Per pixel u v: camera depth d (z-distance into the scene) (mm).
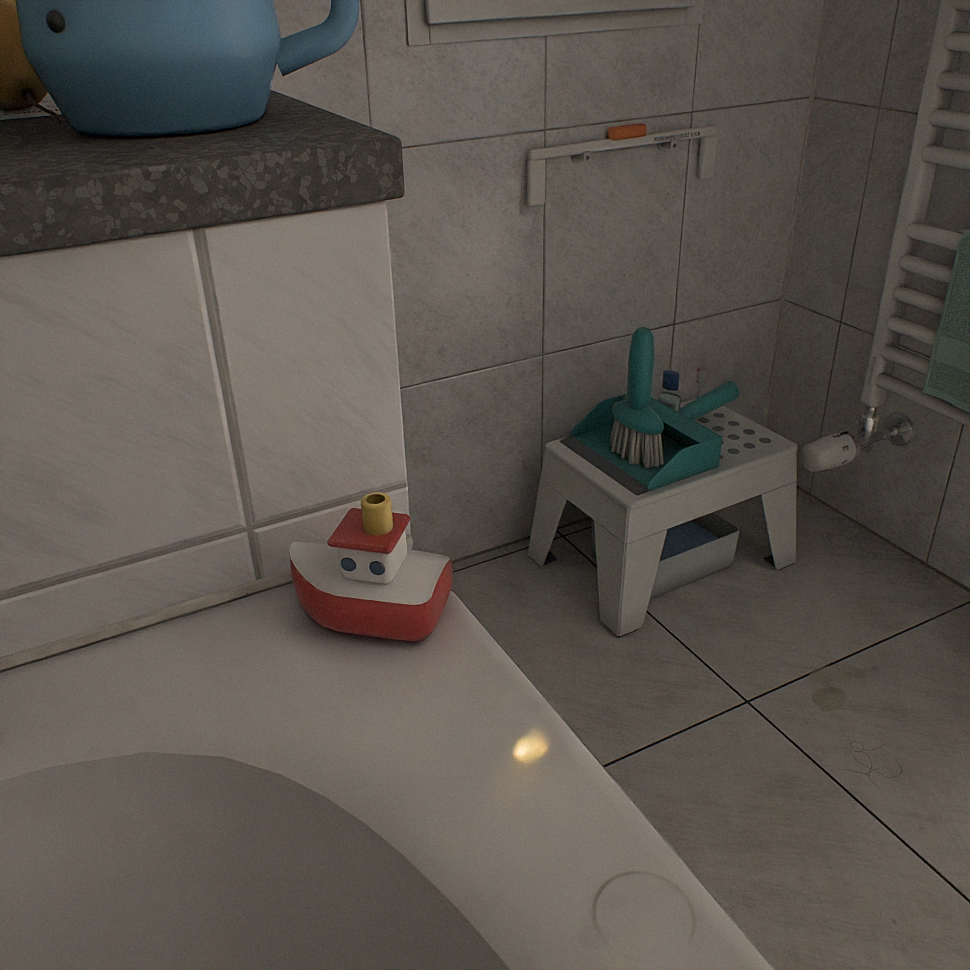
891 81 1322
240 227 447
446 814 397
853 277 1470
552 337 1421
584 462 1366
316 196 450
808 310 1573
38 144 465
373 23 1096
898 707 1217
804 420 1646
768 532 1437
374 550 474
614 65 1268
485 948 353
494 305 1347
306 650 491
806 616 1383
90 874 437
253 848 436
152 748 441
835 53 1393
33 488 455
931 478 1436
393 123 1160
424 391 1356
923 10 1252
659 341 1528
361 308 495
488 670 474
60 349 433
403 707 453
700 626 1369
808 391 1620
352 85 1116
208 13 443
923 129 1195
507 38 1177
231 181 429
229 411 486
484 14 1137
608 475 1330
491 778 413
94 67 443
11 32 528
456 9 1119
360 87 1122
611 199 1362
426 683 467
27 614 483
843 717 1204
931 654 1304
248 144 450
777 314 1629
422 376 1343
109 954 437
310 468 524
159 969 439
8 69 521
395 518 496
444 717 446
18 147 459
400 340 1300
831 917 960
